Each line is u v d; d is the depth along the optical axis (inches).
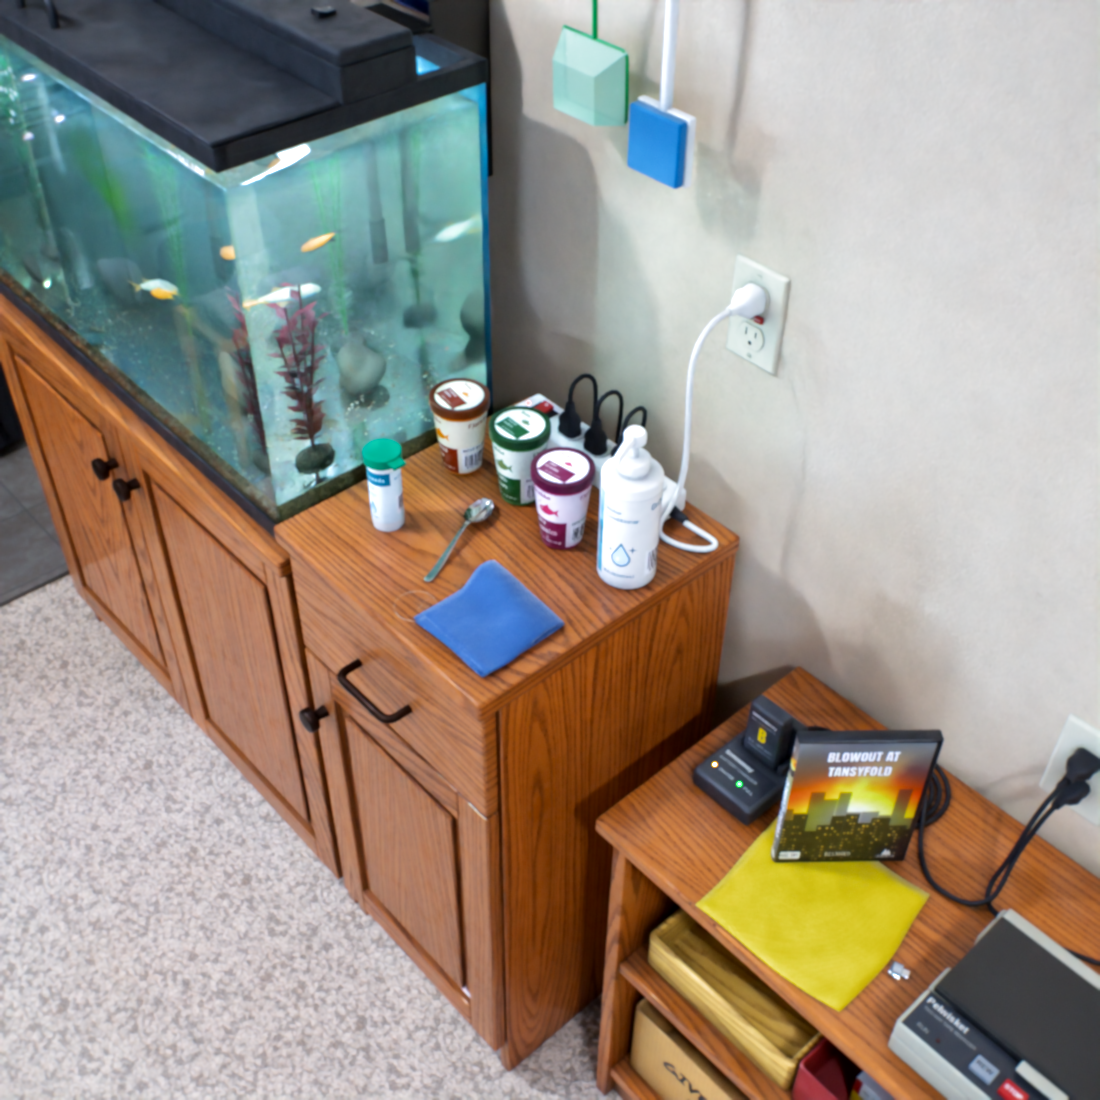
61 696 88.85
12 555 98.75
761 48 46.41
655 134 48.50
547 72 55.50
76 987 72.83
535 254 61.95
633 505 49.92
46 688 89.38
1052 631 48.48
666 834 52.62
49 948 74.61
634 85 51.97
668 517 56.14
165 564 72.07
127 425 64.85
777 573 59.11
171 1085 68.72
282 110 47.72
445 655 50.15
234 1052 70.12
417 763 56.56
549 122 56.87
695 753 55.76
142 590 78.41
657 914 60.00
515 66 56.88
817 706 57.84
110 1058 69.78
